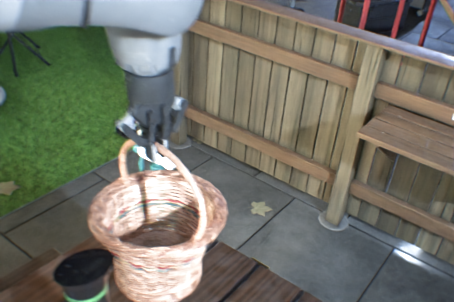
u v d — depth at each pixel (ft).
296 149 8.396
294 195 8.882
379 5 16.626
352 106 7.105
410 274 7.482
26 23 1.701
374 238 8.101
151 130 2.513
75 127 10.150
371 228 8.308
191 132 9.855
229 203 8.499
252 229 7.991
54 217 7.763
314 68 7.362
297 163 8.349
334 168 8.079
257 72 8.205
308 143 8.186
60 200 8.124
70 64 12.696
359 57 6.986
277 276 3.842
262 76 8.177
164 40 2.150
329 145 7.945
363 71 6.770
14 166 8.836
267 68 8.045
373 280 7.309
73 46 13.771
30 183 8.432
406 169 7.286
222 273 3.811
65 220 7.729
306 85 7.757
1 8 1.583
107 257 2.385
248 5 7.407
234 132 8.944
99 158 9.299
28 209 7.863
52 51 13.254
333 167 8.083
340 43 7.073
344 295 6.997
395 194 7.583
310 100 7.800
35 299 3.434
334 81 7.250
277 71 7.949
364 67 6.736
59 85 11.626
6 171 8.690
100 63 12.932
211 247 4.084
